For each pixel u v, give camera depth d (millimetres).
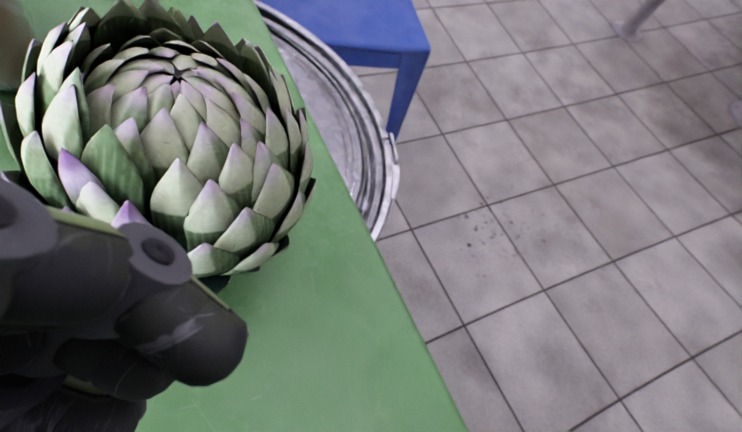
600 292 1323
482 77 1693
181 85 148
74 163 132
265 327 244
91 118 143
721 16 2430
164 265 66
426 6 1813
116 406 95
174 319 64
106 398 95
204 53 177
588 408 1125
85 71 152
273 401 227
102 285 58
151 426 209
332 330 254
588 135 1692
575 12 2111
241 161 146
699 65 2145
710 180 1738
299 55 507
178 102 144
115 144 131
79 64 162
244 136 153
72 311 57
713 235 1585
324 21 883
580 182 1547
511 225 1359
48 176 142
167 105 144
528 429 1052
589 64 1933
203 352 66
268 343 240
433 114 1513
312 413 230
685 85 2034
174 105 144
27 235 51
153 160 145
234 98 153
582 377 1163
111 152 132
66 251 54
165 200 143
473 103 1603
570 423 1092
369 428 234
